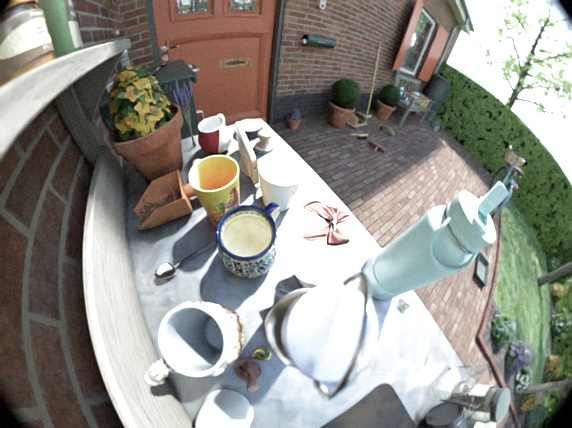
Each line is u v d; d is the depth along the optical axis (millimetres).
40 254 100
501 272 1208
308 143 2023
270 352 223
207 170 295
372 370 214
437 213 171
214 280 285
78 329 117
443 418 104
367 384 198
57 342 71
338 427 150
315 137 2127
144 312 226
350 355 74
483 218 129
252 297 278
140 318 210
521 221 2004
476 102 2560
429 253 160
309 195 421
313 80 1938
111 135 259
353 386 198
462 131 3247
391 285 238
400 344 240
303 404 179
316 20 1288
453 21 1758
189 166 433
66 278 139
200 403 159
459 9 1258
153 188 330
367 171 1876
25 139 84
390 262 236
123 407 69
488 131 2607
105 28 340
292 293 144
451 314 996
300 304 89
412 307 283
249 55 1411
